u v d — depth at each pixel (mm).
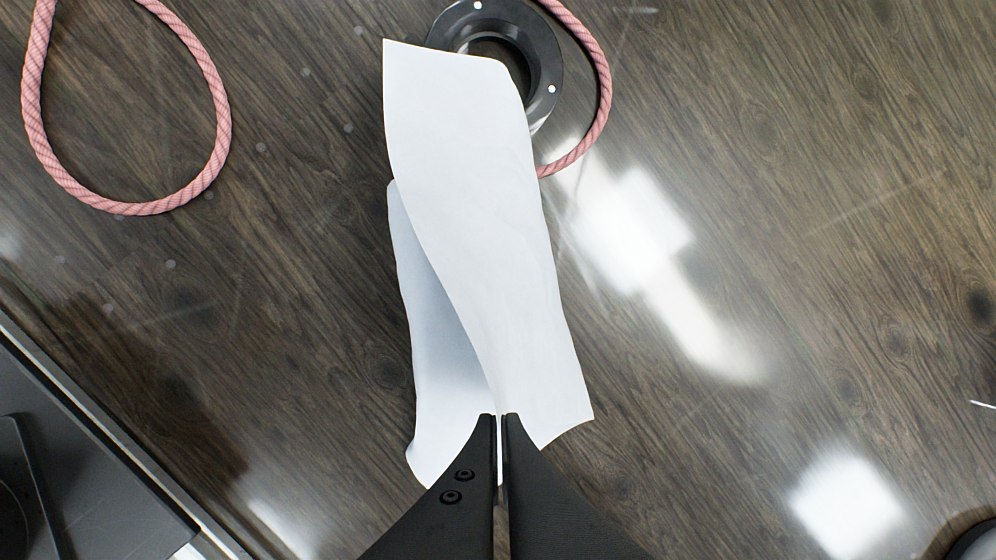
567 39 206
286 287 198
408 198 134
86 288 188
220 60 188
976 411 249
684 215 219
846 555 245
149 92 186
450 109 166
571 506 72
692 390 227
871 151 229
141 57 185
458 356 199
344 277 201
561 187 211
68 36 181
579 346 217
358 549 211
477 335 113
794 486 238
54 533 166
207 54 185
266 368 200
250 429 201
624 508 227
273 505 204
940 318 242
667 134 215
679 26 212
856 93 226
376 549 64
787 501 238
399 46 165
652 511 229
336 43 194
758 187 223
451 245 133
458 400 201
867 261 234
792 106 222
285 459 204
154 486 175
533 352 154
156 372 194
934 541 252
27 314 186
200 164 190
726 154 220
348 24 194
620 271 217
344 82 195
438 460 202
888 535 248
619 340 220
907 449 245
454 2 198
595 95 209
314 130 195
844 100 225
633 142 213
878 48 226
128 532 172
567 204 211
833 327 234
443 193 149
